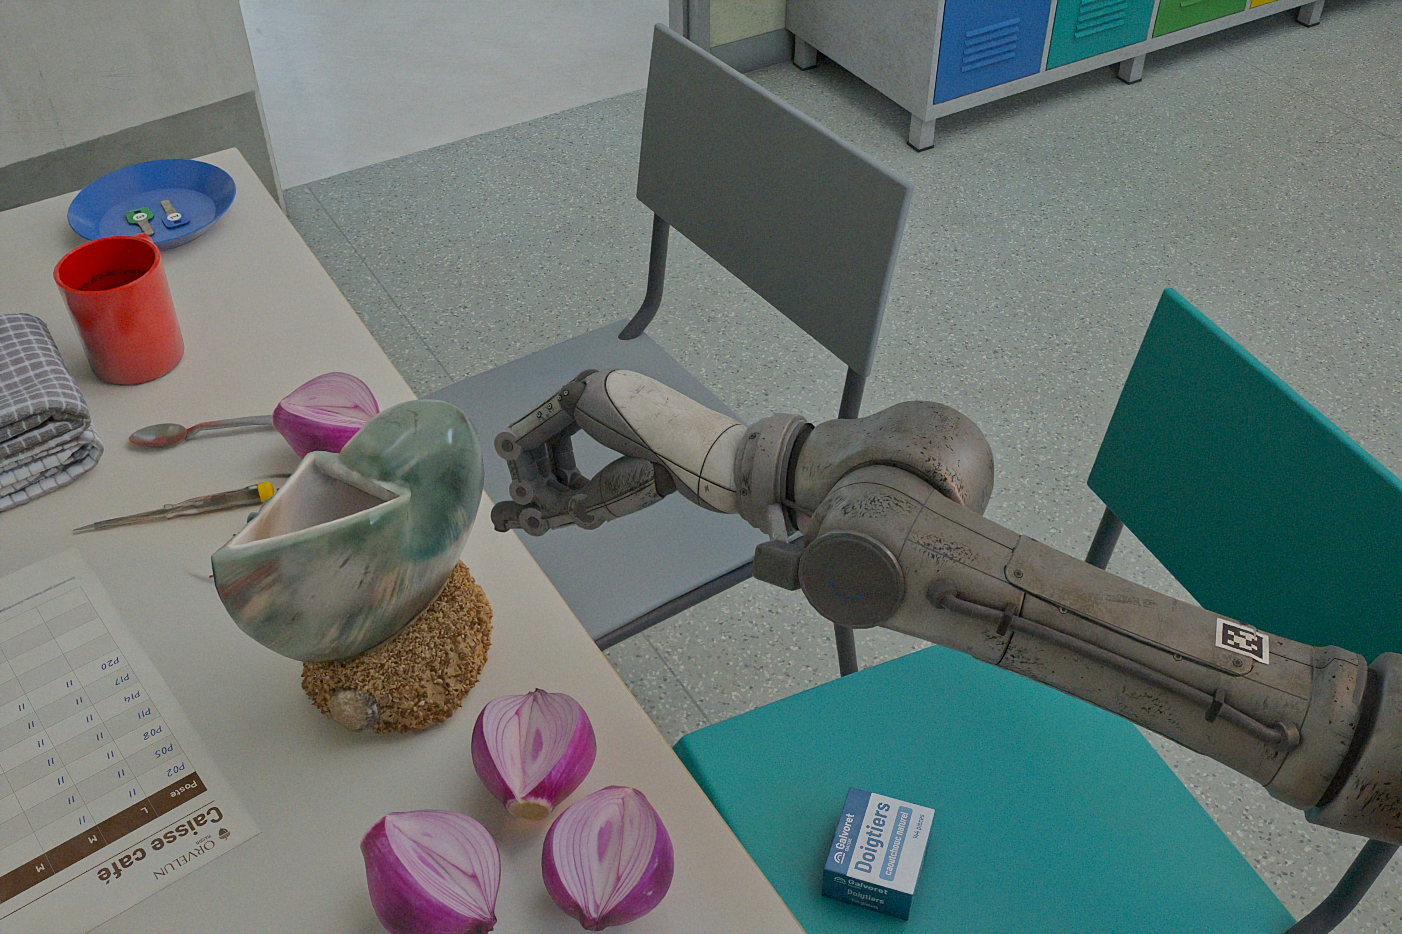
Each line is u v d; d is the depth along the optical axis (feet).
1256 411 3.358
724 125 4.568
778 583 2.170
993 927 3.522
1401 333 7.803
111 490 3.315
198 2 7.602
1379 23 10.783
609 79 10.072
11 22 7.080
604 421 2.440
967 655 4.195
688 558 4.490
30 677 2.891
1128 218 8.685
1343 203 8.820
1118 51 9.627
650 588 4.389
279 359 3.688
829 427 2.391
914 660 4.177
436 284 8.174
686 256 8.380
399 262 8.346
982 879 3.624
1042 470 6.966
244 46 7.899
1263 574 3.419
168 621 3.008
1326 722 1.911
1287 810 5.487
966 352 7.678
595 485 2.484
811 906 3.575
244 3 11.085
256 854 2.582
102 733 2.785
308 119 9.658
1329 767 1.911
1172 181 9.014
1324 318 7.908
